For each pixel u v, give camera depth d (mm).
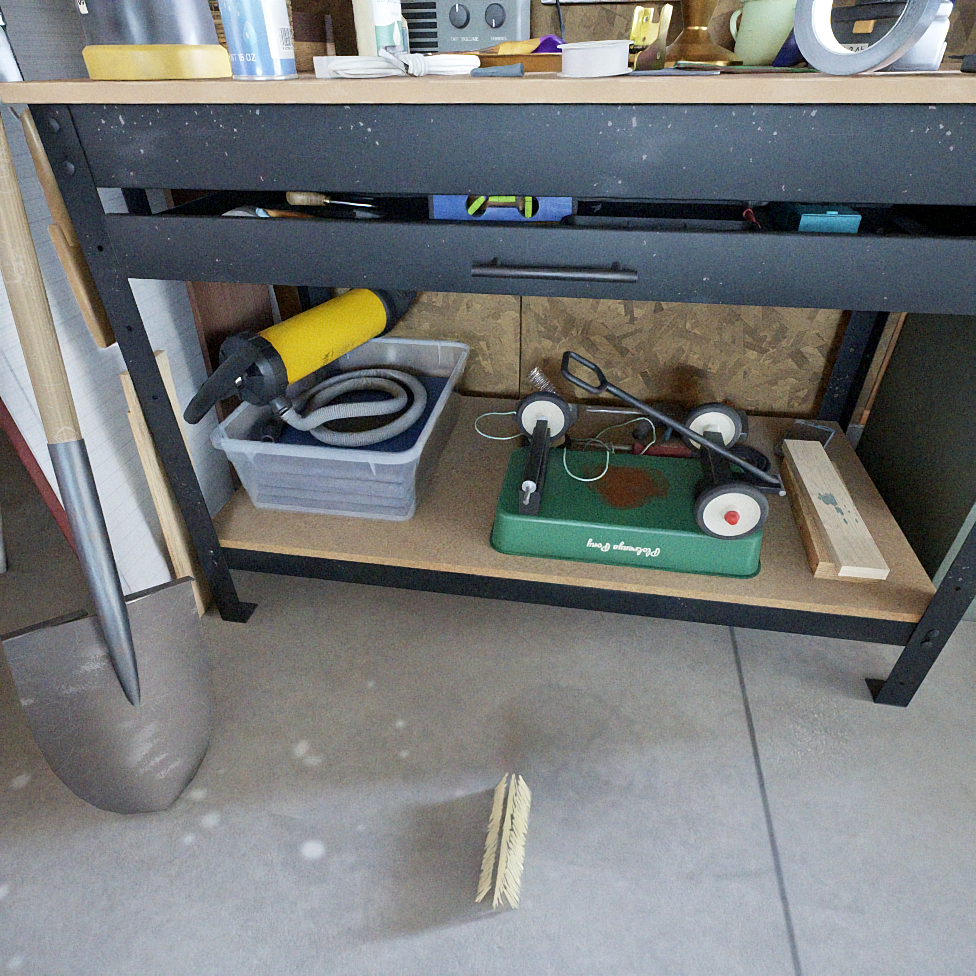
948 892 769
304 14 980
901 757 915
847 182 595
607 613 1156
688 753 924
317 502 1081
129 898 772
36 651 769
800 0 570
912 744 932
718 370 1387
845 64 569
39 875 795
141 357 844
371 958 718
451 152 638
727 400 1424
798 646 1088
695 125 590
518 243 653
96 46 647
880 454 1313
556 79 570
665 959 715
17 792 885
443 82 584
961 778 888
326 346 1149
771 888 774
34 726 780
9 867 803
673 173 615
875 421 1349
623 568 964
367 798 873
